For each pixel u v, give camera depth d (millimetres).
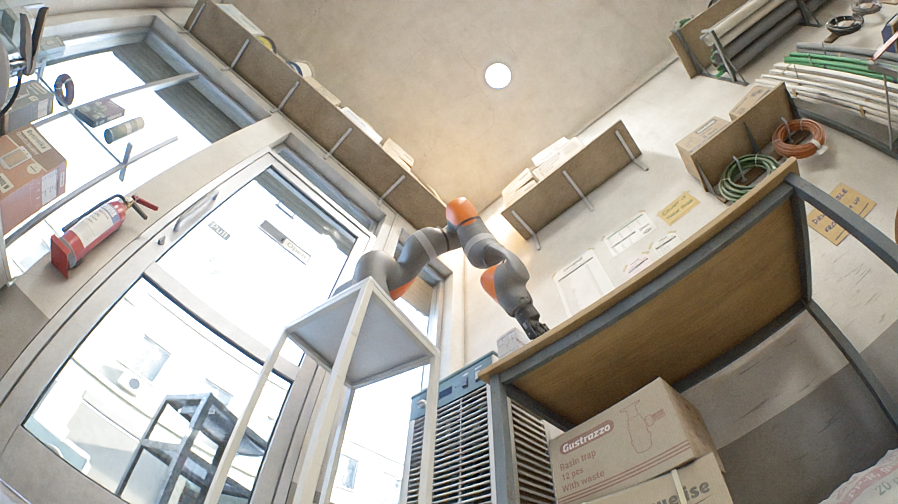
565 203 2410
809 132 1108
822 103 1004
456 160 3408
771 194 625
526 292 1136
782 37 1542
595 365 988
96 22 1054
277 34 2593
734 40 1622
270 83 2083
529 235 2572
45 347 531
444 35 2686
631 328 896
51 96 537
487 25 2624
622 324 887
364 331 1065
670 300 836
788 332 864
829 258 837
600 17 2502
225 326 1120
